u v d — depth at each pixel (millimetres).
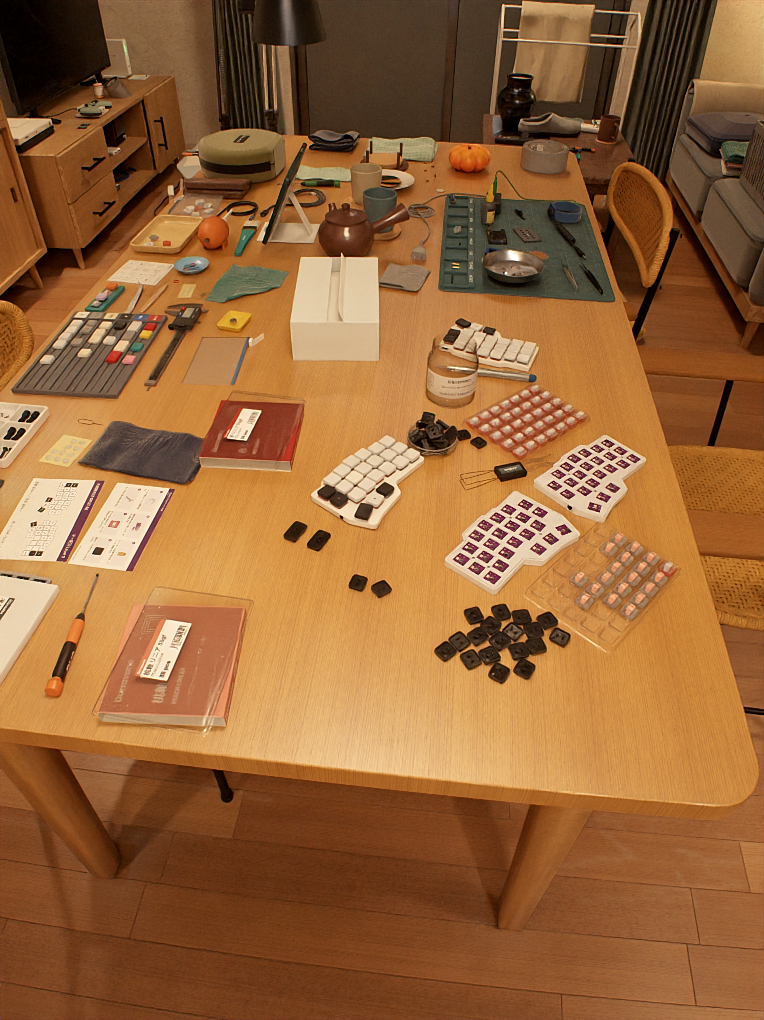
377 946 1089
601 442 863
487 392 948
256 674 624
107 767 1297
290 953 1080
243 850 1194
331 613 674
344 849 1199
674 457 1321
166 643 618
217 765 581
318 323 958
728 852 1198
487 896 1146
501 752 573
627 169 1520
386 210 1283
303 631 658
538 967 1069
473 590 698
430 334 1058
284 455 820
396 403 926
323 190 1498
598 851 1200
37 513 766
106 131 3077
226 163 1480
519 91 2764
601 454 842
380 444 837
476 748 575
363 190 1393
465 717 596
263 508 778
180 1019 1010
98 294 1108
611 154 2684
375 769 561
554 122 2797
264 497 791
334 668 630
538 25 2981
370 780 568
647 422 906
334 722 591
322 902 1136
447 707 603
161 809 1242
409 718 595
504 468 823
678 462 1308
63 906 1119
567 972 1064
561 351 1029
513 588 700
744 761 568
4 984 1034
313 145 1718
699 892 1150
